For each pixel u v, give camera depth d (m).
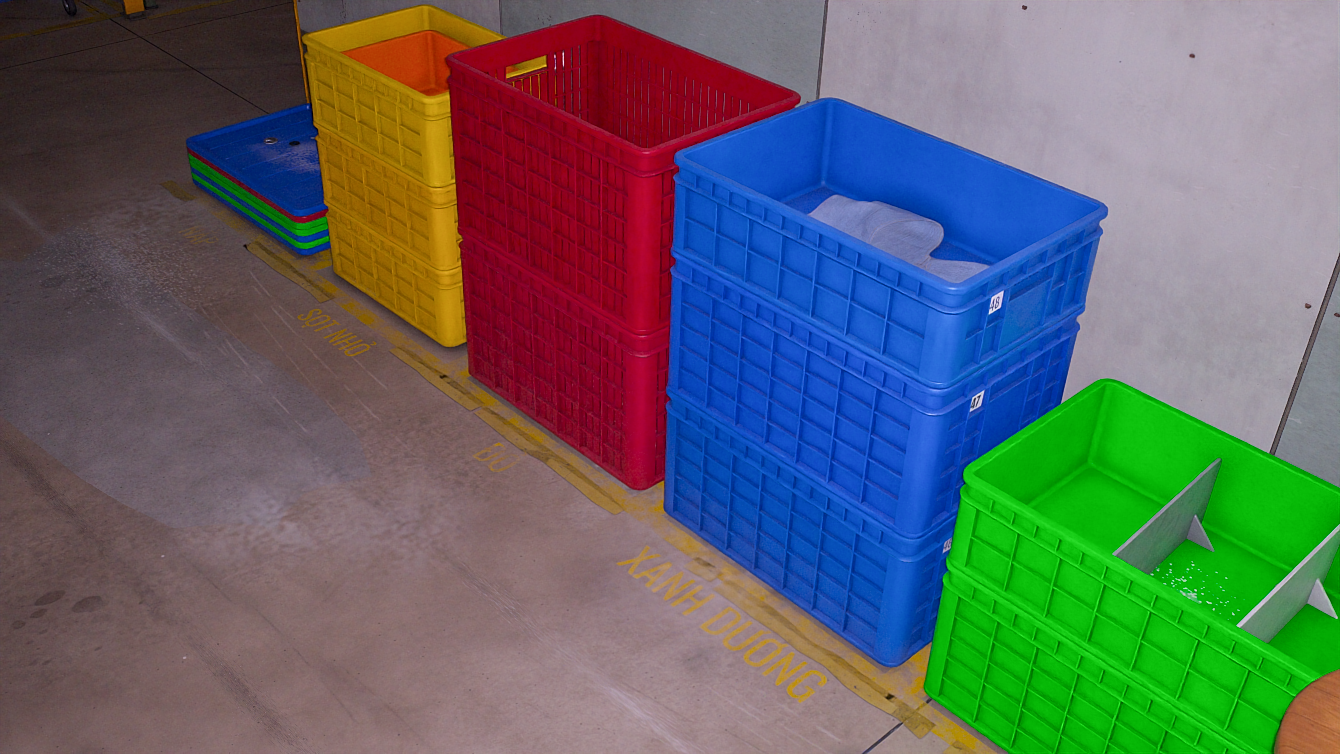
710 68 2.696
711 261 2.306
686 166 2.245
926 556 2.265
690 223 2.314
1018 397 2.228
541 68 2.862
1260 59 1.954
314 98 3.179
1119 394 2.266
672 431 2.571
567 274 2.649
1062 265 2.138
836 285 2.106
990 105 2.329
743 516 2.520
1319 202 1.969
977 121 2.362
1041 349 2.200
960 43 2.326
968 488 2.063
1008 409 2.221
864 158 2.485
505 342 2.934
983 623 2.152
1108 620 1.942
